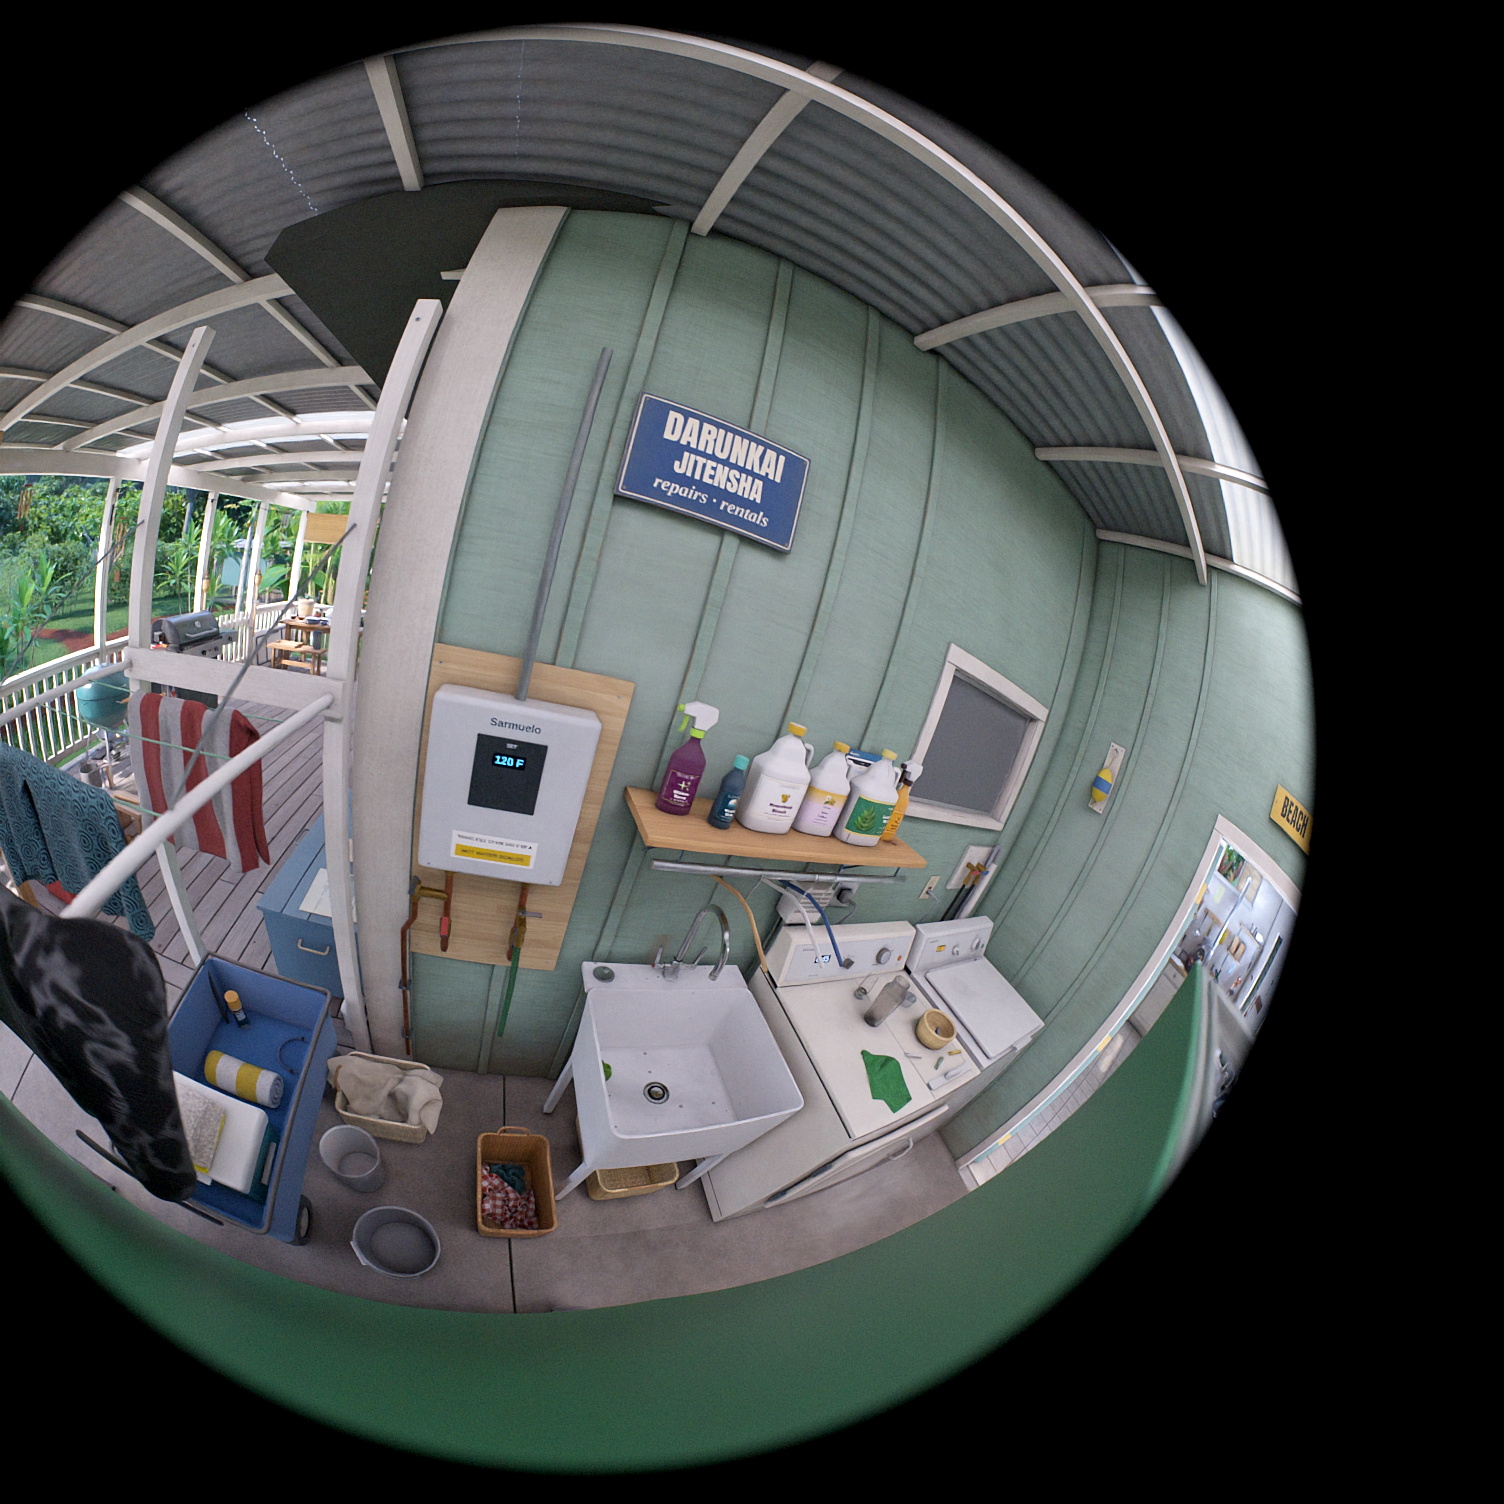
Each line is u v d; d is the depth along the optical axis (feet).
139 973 0.678
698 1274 2.578
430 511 2.724
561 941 4.233
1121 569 2.943
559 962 4.407
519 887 3.927
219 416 6.266
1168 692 2.310
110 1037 0.500
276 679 2.724
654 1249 2.963
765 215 1.532
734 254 2.055
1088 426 1.639
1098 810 3.529
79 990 0.468
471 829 3.283
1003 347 1.627
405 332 1.999
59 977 0.425
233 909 6.185
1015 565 3.368
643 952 4.495
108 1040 0.490
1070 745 4.223
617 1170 4.067
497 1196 3.266
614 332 2.376
